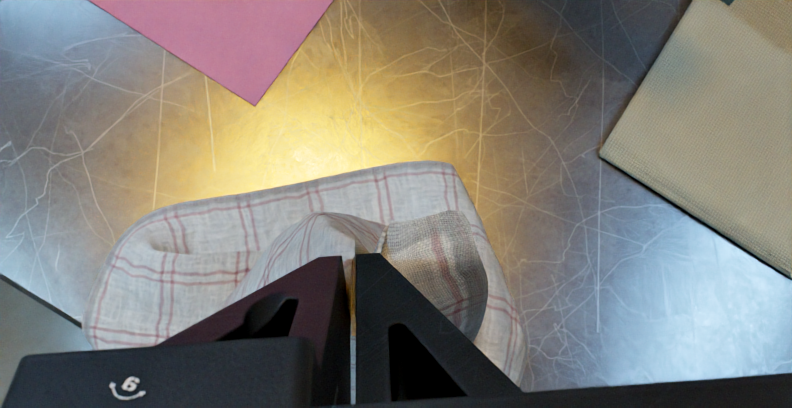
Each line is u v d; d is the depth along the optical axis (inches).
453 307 5.98
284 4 15.46
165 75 14.95
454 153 15.23
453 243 5.29
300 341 3.05
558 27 16.03
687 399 2.79
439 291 5.60
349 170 14.94
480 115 15.45
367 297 4.55
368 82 15.35
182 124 14.79
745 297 15.24
